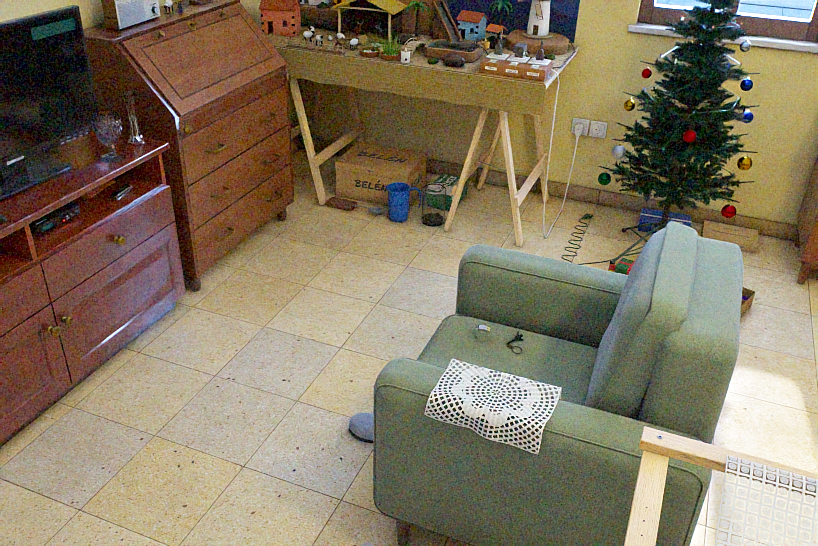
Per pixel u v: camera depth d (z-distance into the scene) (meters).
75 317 2.486
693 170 3.418
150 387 2.630
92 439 2.406
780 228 3.677
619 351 1.674
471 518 1.843
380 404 1.790
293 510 2.182
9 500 2.187
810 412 2.605
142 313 2.800
